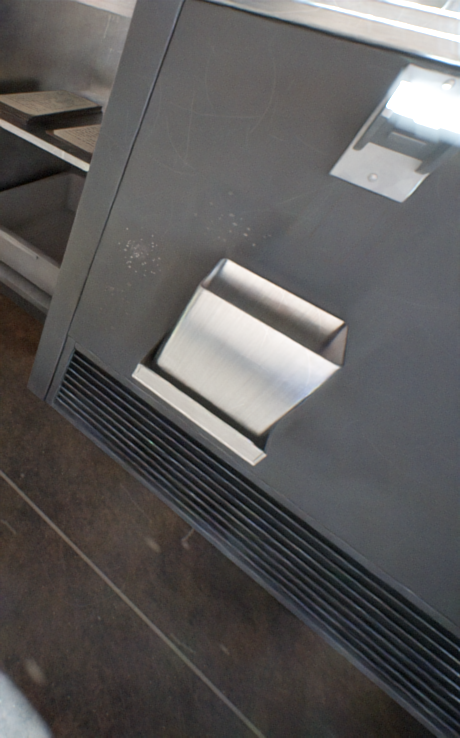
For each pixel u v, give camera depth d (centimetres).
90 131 84.2
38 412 85.1
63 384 74.7
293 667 60.3
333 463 44.1
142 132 41.9
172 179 42.0
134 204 46.2
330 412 41.8
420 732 57.6
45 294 98.5
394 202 31.2
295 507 50.2
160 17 36.2
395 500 41.3
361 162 31.1
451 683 46.7
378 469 41.1
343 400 40.4
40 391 77.3
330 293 36.9
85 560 65.2
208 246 42.6
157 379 42.6
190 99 37.5
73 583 62.4
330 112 31.4
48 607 59.3
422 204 30.2
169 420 60.6
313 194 34.4
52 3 88.9
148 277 49.4
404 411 37.2
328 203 34.0
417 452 38.0
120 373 60.3
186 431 56.8
